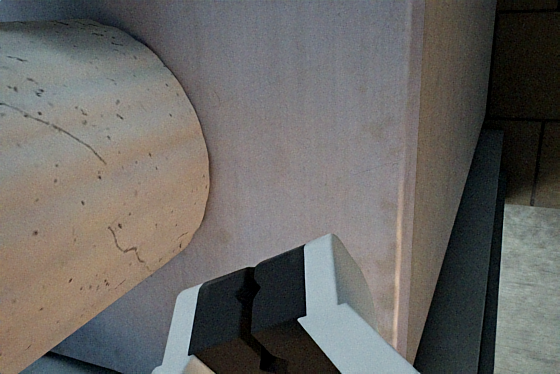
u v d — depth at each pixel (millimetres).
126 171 177
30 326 149
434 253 336
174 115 204
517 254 1086
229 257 240
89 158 162
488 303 585
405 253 215
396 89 184
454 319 413
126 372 299
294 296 78
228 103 213
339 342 66
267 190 220
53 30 190
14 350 146
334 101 195
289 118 204
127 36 216
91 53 188
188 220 221
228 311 83
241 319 80
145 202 187
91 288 171
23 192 140
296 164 210
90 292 171
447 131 333
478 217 607
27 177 142
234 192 227
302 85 198
